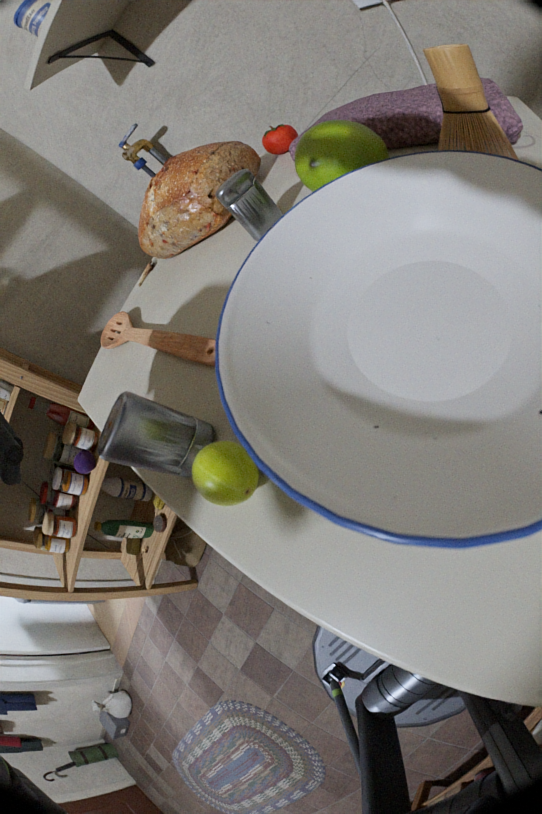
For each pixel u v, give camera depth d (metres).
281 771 0.384
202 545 1.129
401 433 0.088
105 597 0.718
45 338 0.737
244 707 0.661
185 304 0.255
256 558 0.113
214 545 0.129
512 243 0.075
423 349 0.099
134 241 0.898
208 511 0.140
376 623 0.073
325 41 0.169
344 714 0.299
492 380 0.078
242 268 0.128
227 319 0.119
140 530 0.903
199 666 0.869
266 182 0.285
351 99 0.268
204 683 0.809
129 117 0.384
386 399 0.100
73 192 0.654
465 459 0.063
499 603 0.051
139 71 0.254
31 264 0.634
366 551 0.088
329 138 0.116
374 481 0.068
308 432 0.090
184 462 0.143
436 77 0.060
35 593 0.514
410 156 0.091
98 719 0.852
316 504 0.063
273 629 0.805
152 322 0.291
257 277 0.129
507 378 0.073
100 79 0.258
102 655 1.117
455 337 0.092
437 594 0.066
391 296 0.117
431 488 0.059
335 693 0.368
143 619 1.175
